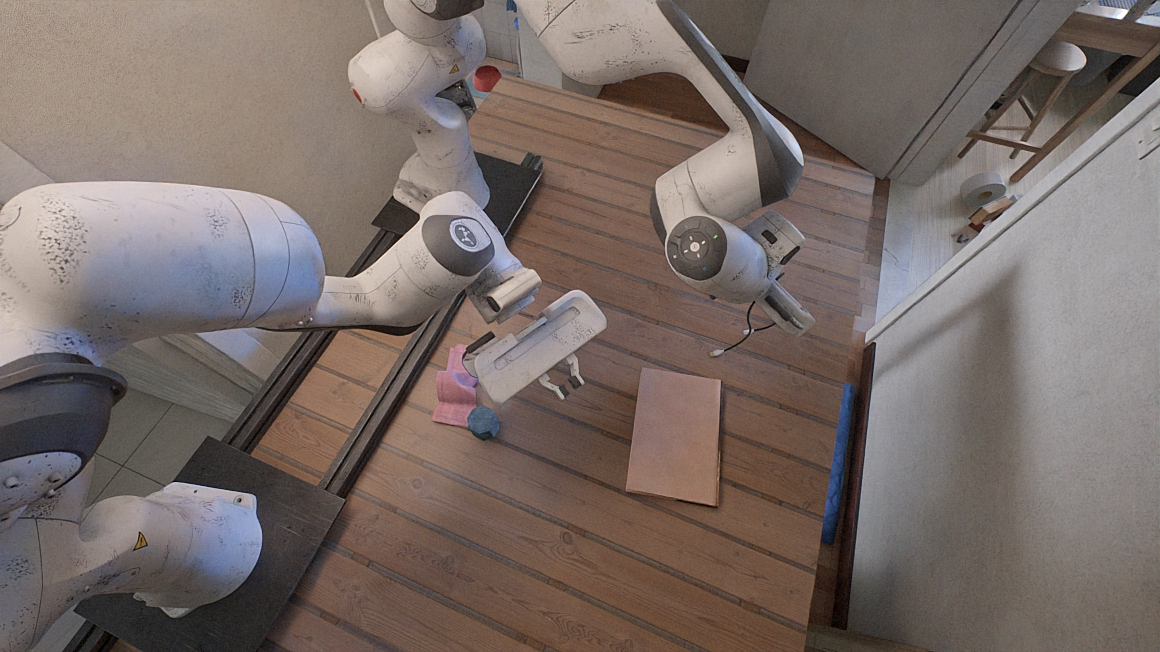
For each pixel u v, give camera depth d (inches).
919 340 61.71
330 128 39.62
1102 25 70.04
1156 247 34.65
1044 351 41.41
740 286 23.19
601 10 19.44
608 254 44.21
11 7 20.81
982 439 45.08
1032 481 38.23
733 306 41.66
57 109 23.30
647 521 33.53
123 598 29.69
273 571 30.40
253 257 13.93
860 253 44.33
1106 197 40.46
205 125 30.11
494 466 35.27
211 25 28.57
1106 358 35.56
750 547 32.78
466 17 32.41
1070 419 36.78
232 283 13.56
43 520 18.93
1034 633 33.91
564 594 31.45
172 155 28.86
